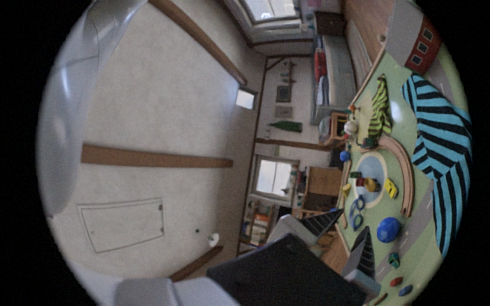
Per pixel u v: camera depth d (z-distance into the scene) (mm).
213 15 1664
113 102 795
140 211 1186
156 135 1405
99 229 576
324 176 1973
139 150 1200
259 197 3093
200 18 1452
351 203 556
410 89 149
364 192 437
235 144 3051
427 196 90
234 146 3041
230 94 2794
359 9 670
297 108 2939
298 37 2292
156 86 1259
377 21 476
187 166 1808
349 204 580
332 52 1781
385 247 175
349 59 1652
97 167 693
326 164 2595
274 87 3199
